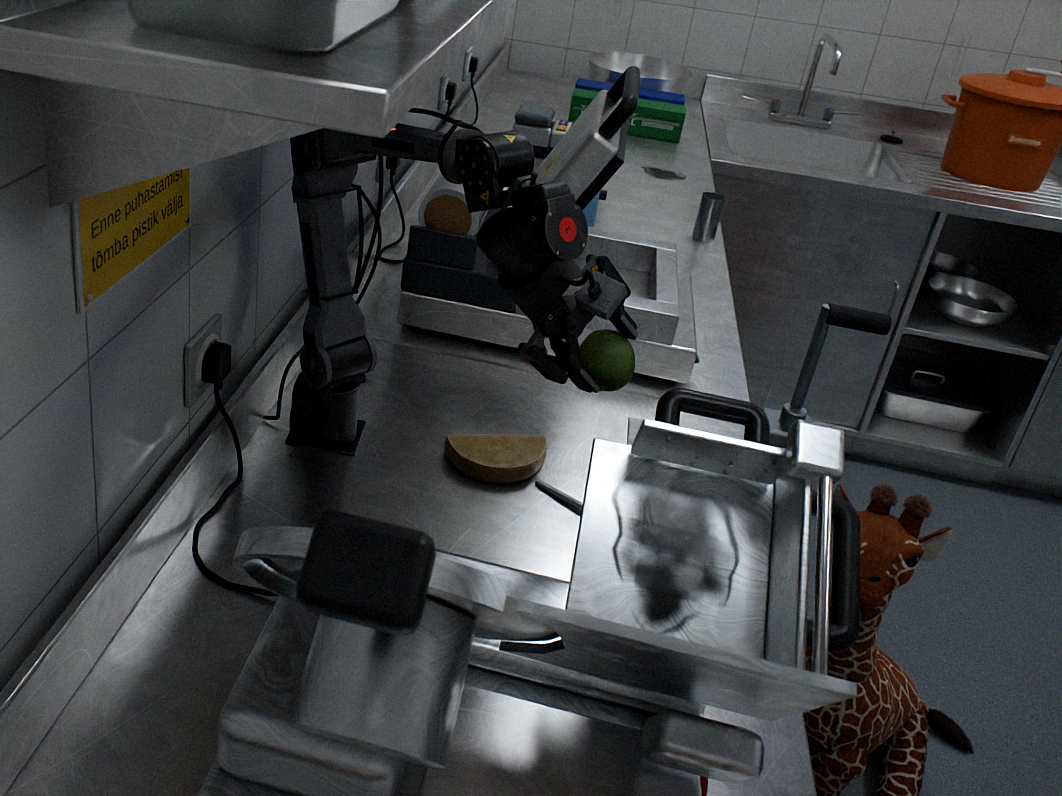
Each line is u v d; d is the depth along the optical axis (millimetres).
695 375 1514
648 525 846
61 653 821
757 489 860
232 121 661
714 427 1382
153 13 680
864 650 1685
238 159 1088
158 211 899
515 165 903
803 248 2670
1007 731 2040
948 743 1994
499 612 667
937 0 2966
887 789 1817
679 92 2951
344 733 632
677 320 1421
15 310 707
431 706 653
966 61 3016
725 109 3140
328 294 1169
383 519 1123
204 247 1040
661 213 2174
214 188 1036
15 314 708
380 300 1632
